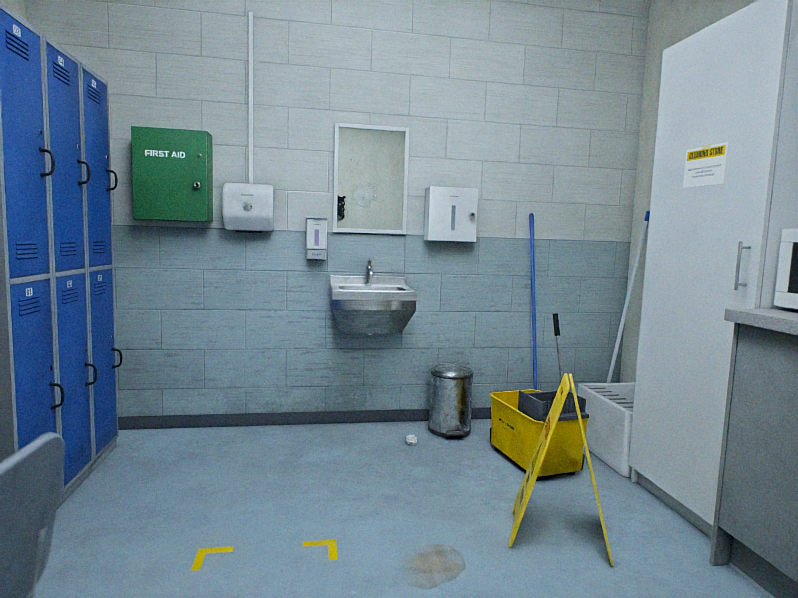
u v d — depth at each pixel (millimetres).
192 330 2840
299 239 2882
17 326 1706
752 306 1735
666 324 2156
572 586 1659
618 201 3182
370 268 2862
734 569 1774
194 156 2600
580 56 3037
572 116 3071
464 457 2616
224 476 2329
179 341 2835
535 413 2368
